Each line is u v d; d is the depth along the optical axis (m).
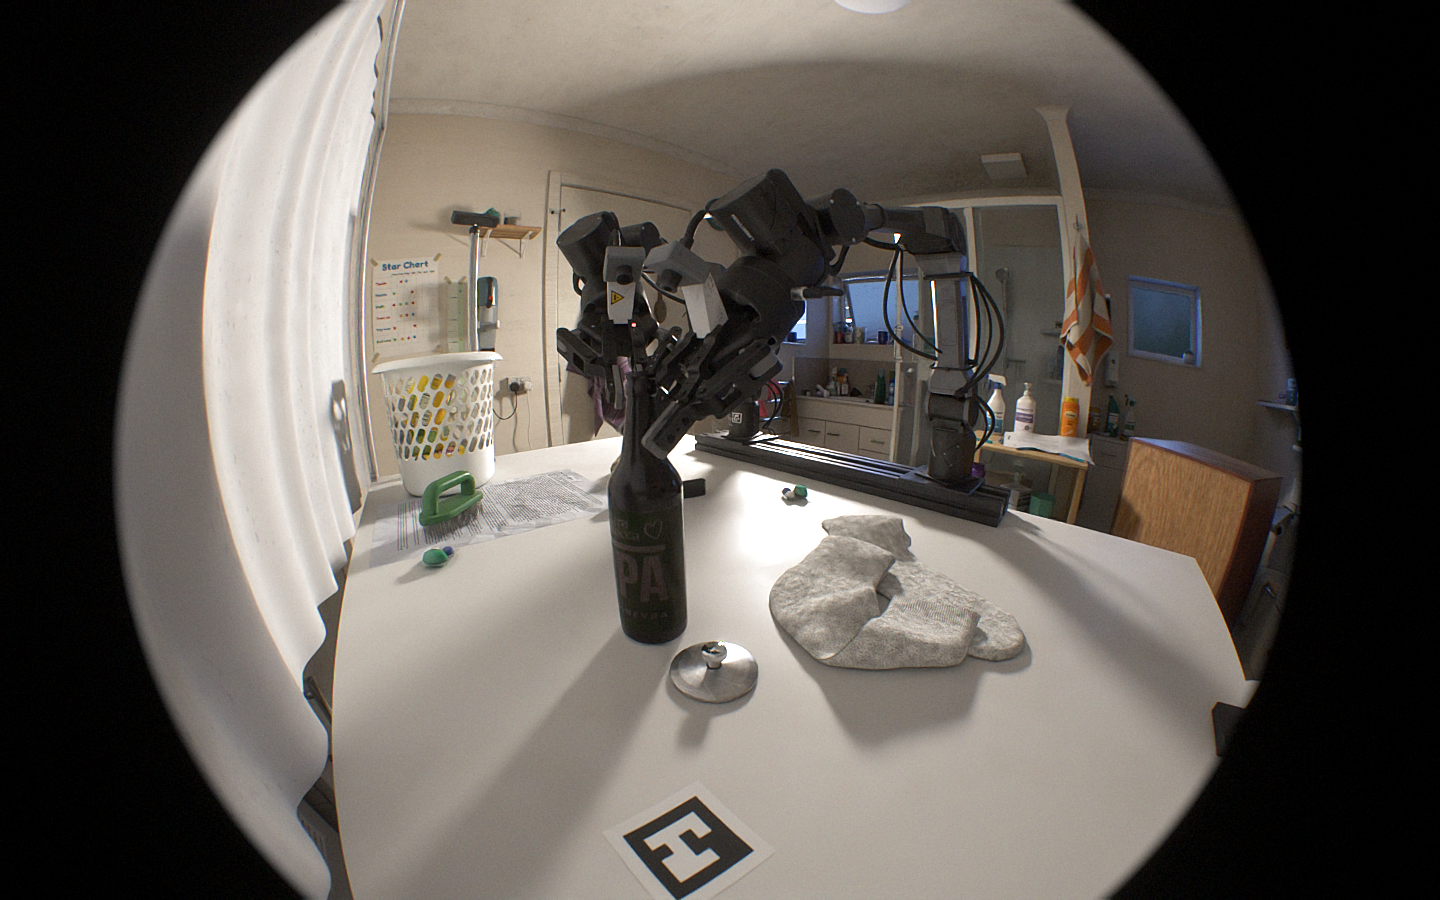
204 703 0.064
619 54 1.038
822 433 2.947
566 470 0.863
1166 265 1.154
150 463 0.060
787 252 0.304
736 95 1.384
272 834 0.051
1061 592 0.337
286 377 0.268
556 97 1.285
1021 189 1.742
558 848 0.139
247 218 0.135
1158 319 1.375
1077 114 0.815
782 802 0.175
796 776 0.193
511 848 0.133
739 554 0.488
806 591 0.374
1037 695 0.214
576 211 1.716
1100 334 1.130
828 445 2.924
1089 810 0.105
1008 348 2.173
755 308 0.285
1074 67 0.551
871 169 2.040
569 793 0.176
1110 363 1.602
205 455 0.103
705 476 0.817
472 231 0.783
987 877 0.097
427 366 0.590
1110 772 0.121
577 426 1.996
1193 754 0.086
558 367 1.859
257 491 0.195
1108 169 1.081
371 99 0.420
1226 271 0.786
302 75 0.111
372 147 0.924
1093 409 1.703
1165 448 0.737
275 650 0.140
